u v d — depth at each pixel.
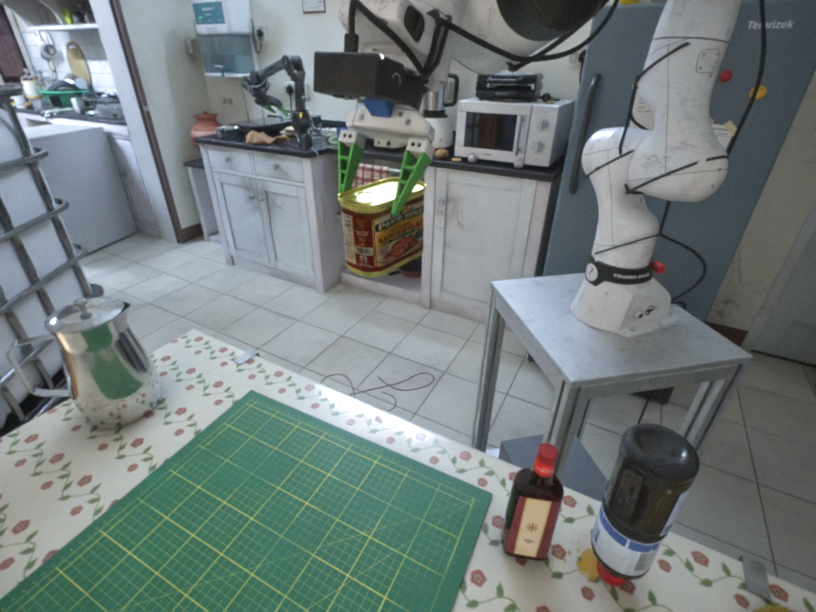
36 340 0.606
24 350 1.535
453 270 2.247
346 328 2.264
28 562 0.496
